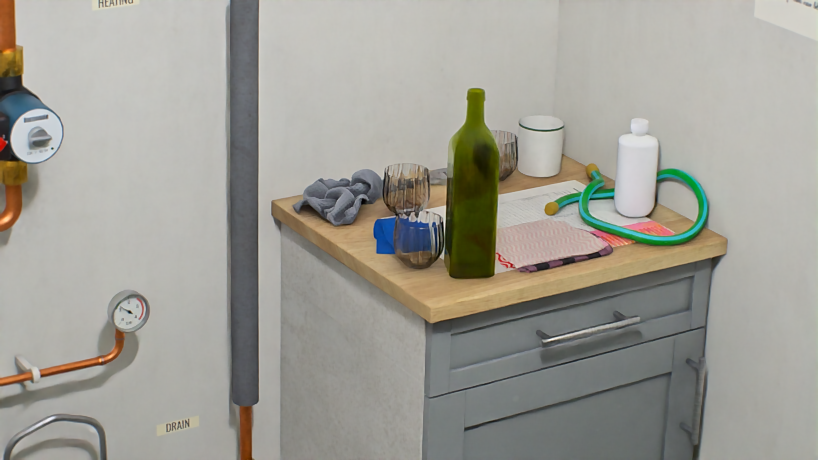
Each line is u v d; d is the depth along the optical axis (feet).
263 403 12.009
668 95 11.460
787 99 10.579
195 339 11.593
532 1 12.112
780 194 10.763
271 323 11.849
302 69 11.387
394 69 11.730
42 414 11.193
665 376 11.456
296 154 11.555
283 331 11.857
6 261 10.756
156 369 11.514
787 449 11.066
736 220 11.125
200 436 11.837
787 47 10.505
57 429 11.279
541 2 12.152
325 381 11.500
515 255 10.790
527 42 12.194
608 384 11.191
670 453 11.656
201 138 11.176
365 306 10.930
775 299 10.947
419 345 10.496
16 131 9.848
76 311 11.098
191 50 10.957
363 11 11.481
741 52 10.837
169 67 10.917
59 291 10.998
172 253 11.318
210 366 11.712
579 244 10.957
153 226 11.193
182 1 10.826
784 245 10.806
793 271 10.777
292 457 12.056
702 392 11.425
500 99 12.225
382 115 11.791
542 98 12.400
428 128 12.003
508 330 10.689
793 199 10.677
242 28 10.728
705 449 11.721
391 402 10.866
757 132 10.840
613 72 11.874
